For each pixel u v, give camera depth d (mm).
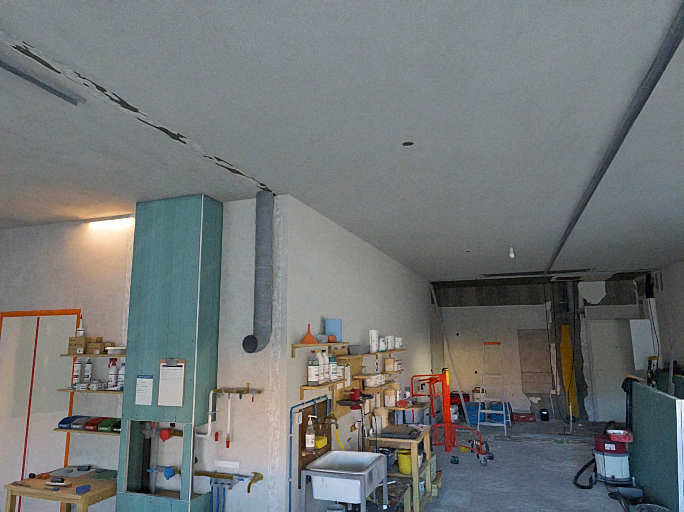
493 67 1891
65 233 4307
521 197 3718
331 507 3230
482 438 8187
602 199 3800
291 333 3449
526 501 5113
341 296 4525
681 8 1547
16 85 1985
